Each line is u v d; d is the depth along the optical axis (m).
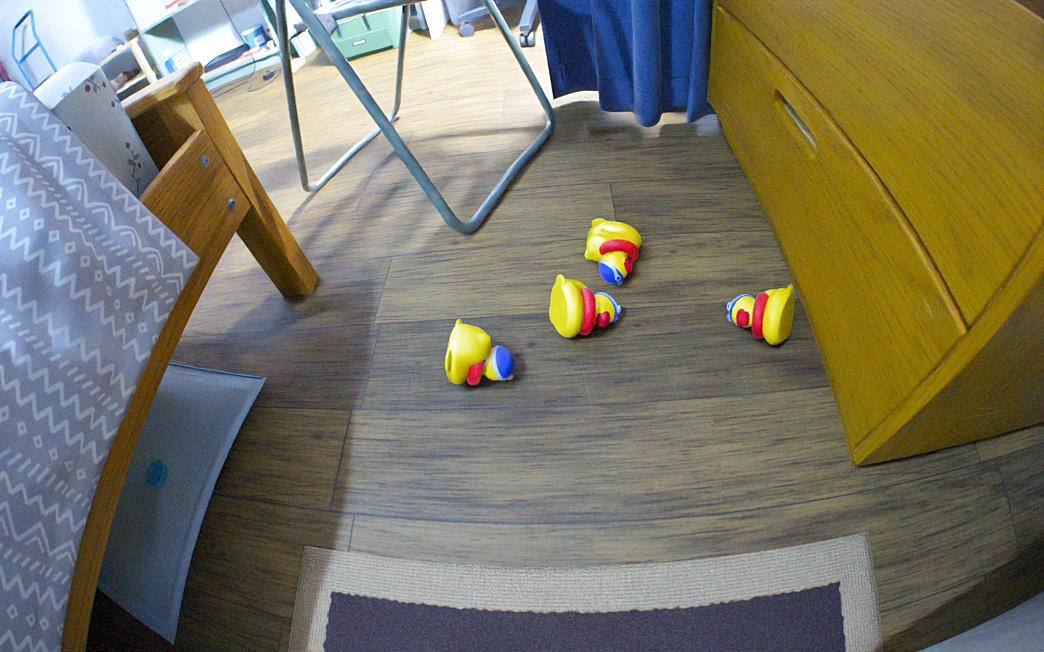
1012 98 0.155
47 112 0.283
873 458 0.389
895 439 0.349
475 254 0.790
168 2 1.728
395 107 1.132
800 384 0.550
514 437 0.582
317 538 0.534
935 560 0.366
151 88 0.469
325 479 0.584
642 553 0.470
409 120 1.146
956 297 0.250
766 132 0.599
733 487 0.492
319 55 1.770
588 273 0.724
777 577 0.411
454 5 1.553
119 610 0.476
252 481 0.595
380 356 0.694
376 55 1.571
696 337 0.623
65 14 1.575
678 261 0.709
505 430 0.590
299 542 0.533
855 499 0.444
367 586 0.481
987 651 0.184
